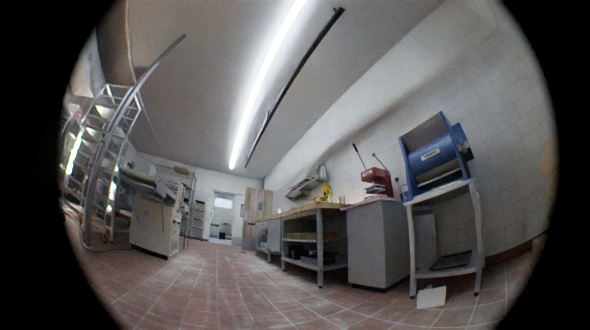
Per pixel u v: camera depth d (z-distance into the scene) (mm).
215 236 8069
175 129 3693
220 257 2516
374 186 1530
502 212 569
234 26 1661
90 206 408
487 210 713
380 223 1191
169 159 5403
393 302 728
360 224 1377
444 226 1057
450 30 1015
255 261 2699
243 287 1160
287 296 1062
